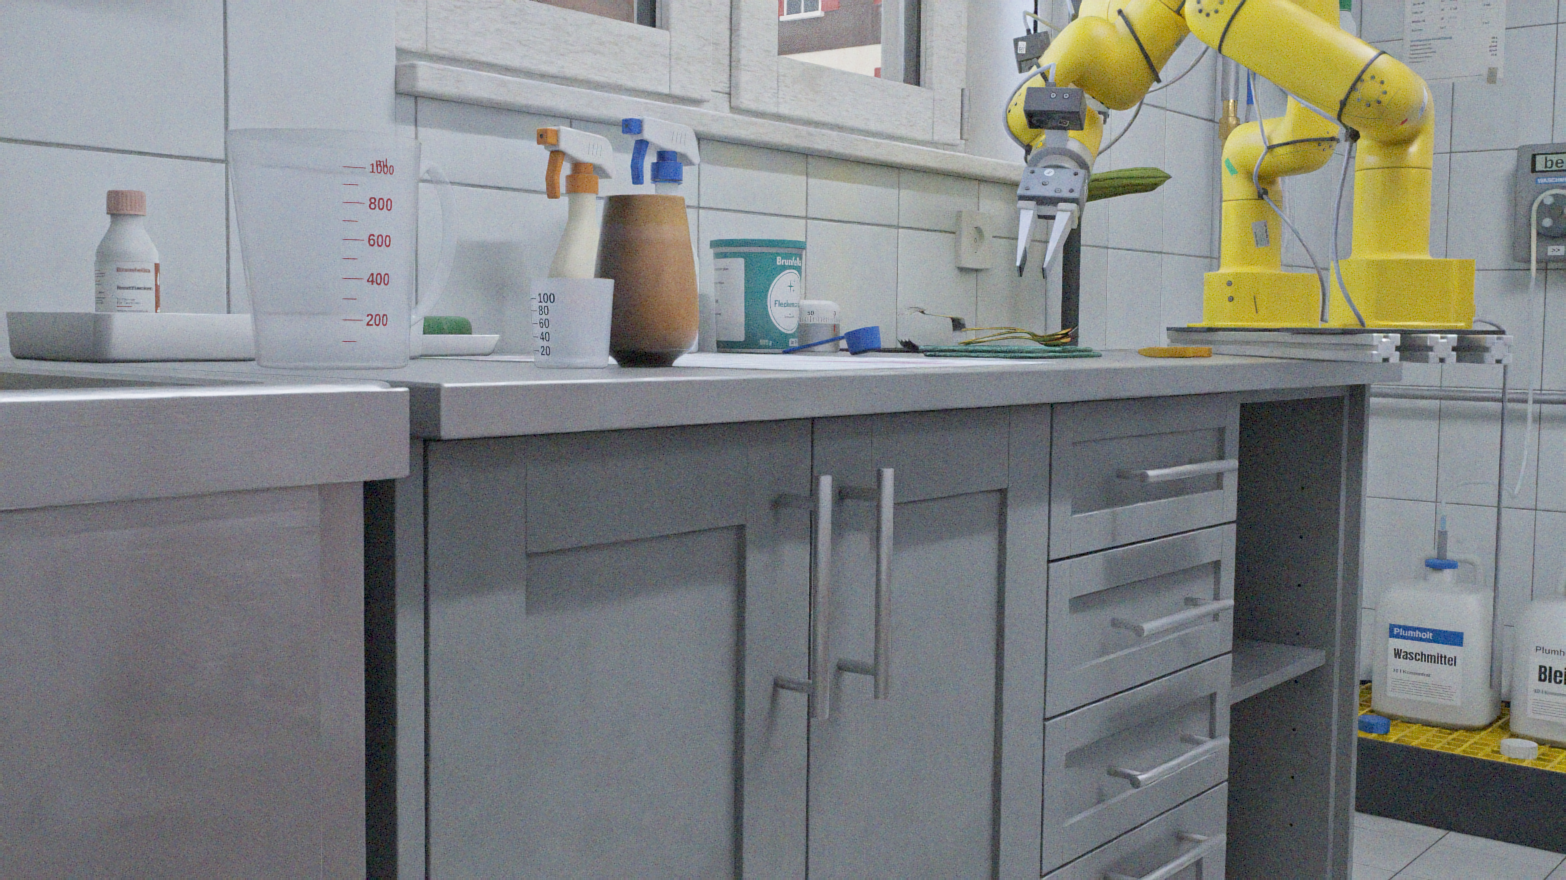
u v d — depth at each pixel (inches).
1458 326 65.38
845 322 81.32
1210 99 114.04
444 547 34.05
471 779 34.97
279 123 55.13
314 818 30.26
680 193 71.19
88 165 49.91
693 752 41.18
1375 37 136.11
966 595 51.18
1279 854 81.79
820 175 79.06
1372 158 66.93
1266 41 65.14
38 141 48.68
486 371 39.33
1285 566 80.90
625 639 38.99
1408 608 123.49
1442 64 132.64
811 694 42.31
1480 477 132.21
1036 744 54.64
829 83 86.19
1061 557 55.36
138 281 45.15
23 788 25.85
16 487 25.28
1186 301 112.68
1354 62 63.46
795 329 69.08
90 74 49.81
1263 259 83.55
